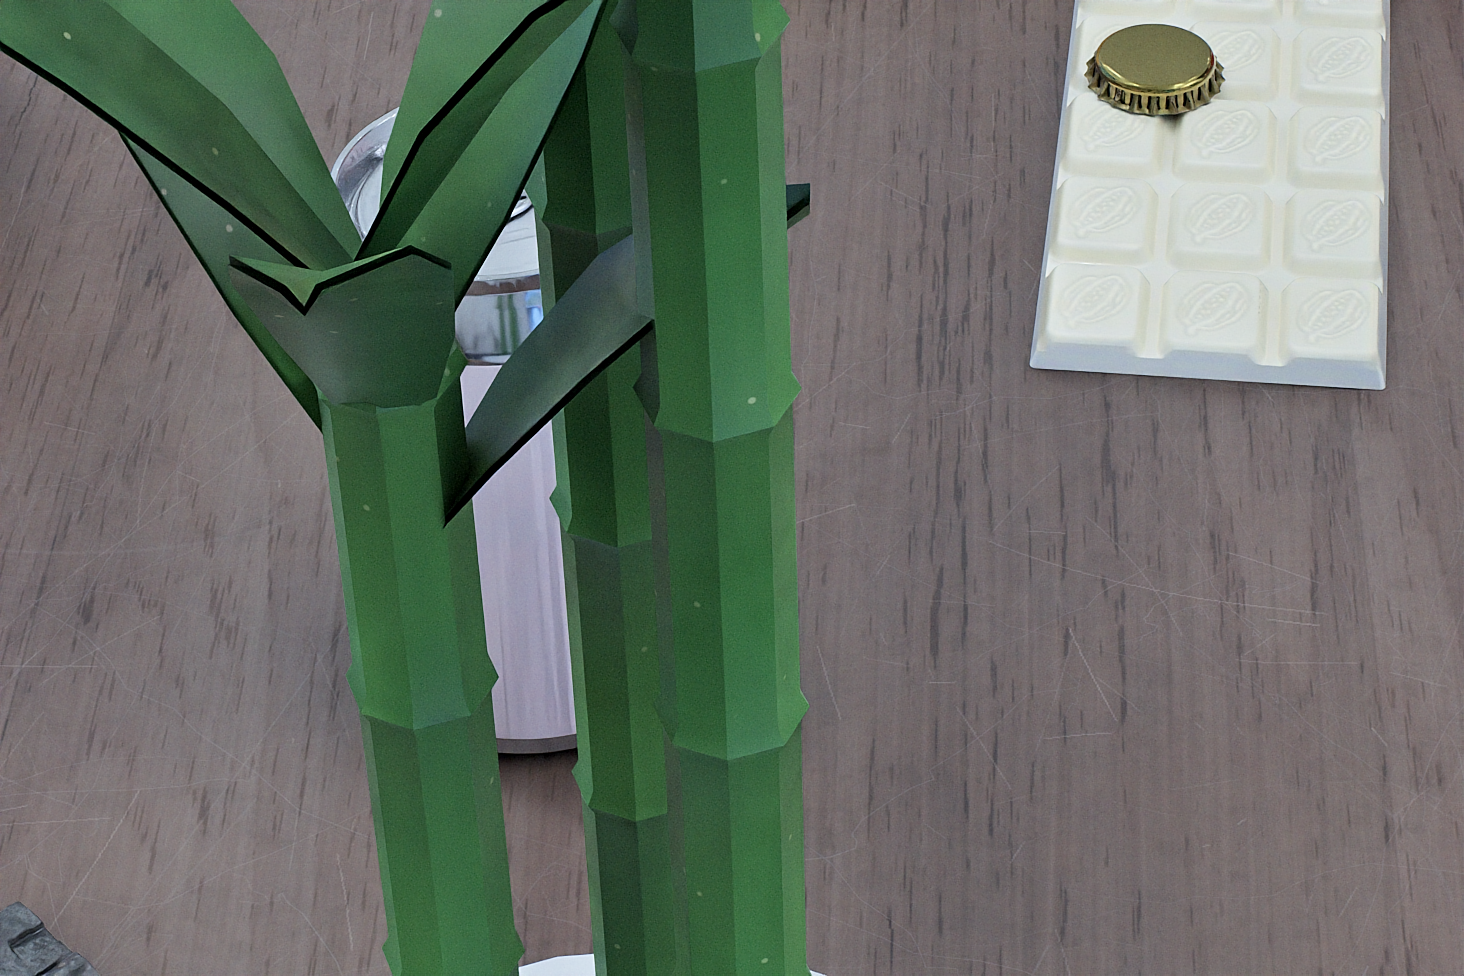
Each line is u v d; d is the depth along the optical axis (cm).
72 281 86.1
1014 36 90.3
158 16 40.6
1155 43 87.2
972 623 75.1
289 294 32.5
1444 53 88.4
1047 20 90.7
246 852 72.0
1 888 71.8
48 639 77.1
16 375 83.7
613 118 40.7
